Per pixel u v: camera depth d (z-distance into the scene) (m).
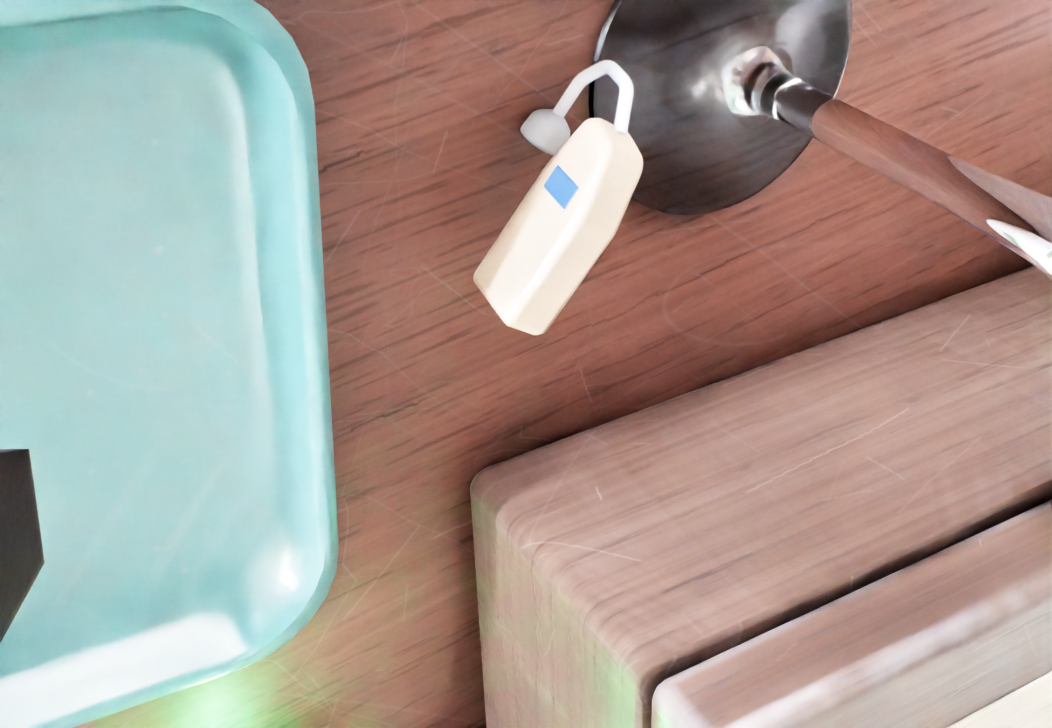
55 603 0.222
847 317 0.297
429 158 0.223
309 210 0.194
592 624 0.221
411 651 0.279
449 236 0.233
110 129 0.189
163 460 0.220
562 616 0.230
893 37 0.263
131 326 0.205
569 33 0.225
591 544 0.234
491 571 0.257
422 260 0.233
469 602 0.280
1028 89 0.290
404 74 0.214
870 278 0.294
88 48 0.180
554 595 0.231
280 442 0.222
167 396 0.214
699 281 0.269
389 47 0.210
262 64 0.183
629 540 0.235
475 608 0.282
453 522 0.267
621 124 0.212
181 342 0.211
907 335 0.287
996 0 0.272
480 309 0.244
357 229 0.223
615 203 0.211
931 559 0.229
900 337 0.286
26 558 0.104
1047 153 0.304
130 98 0.188
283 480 0.226
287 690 0.266
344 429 0.242
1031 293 0.299
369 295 0.231
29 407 0.203
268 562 0.234
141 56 0.184
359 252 0.225
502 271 0.219
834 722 0.208
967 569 0.226
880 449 0.254
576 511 0.242
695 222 0.260
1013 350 0.280
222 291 0.208
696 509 0.241
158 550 0.228
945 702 0.223
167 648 0.227
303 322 0.204
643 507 0.242
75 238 0.194
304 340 0.205
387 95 0.214
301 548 0.230
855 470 0.249
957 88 0.279
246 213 0.201
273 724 0.269
